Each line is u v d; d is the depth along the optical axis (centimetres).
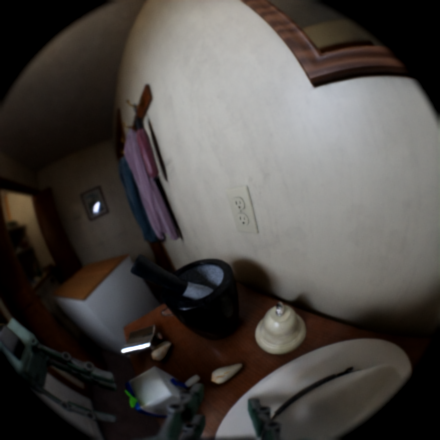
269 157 23.1
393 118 5.2
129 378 63.4
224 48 15.4
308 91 12.5
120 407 33.1
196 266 33.1
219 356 22.8
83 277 93.1
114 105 104.0
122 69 55.4
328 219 19.3
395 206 9.6
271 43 10.2
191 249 73.7
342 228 17.8
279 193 24.9
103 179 186.0
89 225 178.1
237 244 41.5
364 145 10.7
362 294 16.6
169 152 49.7
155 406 8.7
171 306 21.7
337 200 17.0
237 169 30.0
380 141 8.5
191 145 38.1
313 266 24.5
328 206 18.6
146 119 54.1
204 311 20.9
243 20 8.3
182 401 6.5
